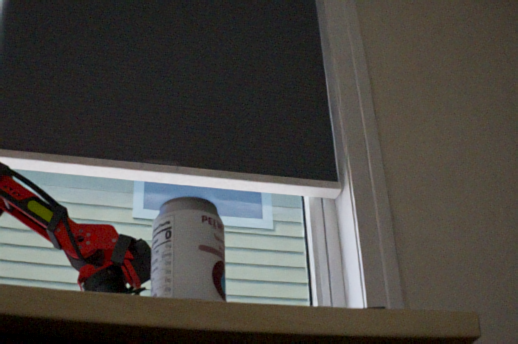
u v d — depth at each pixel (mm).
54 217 1128
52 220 1127
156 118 1673
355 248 1587
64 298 526
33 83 1646
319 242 1682
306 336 561
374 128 1756
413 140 1788
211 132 1690
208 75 1774
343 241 1665
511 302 1605
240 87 1781
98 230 1124
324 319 567
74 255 1106
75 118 1622
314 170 1700
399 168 1730
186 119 1697
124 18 1819
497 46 2067
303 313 566
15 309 511
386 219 1624
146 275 1112
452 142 1817
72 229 1124
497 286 1619
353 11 1962
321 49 1918
